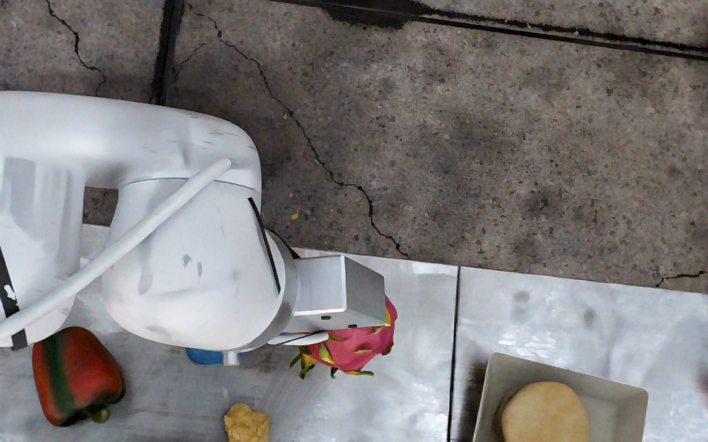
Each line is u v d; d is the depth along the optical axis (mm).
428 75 2085
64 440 934
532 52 2131
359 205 1993
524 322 1023
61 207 476
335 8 2101
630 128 2116
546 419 949
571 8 2171
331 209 1981
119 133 486
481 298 1023
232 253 494
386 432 976
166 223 487
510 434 941
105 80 1988
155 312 482
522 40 2135
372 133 2035
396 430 978
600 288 1043
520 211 2036
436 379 996
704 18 2209
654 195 2085
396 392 987
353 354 787
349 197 1994
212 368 969
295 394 974
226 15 2058
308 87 2042
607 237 2047
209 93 2010
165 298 480
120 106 494
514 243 2016
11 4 2000
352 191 1998
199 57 2027
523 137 2078
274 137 2005
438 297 1017
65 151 476
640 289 1049
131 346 964
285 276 553
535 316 1026
